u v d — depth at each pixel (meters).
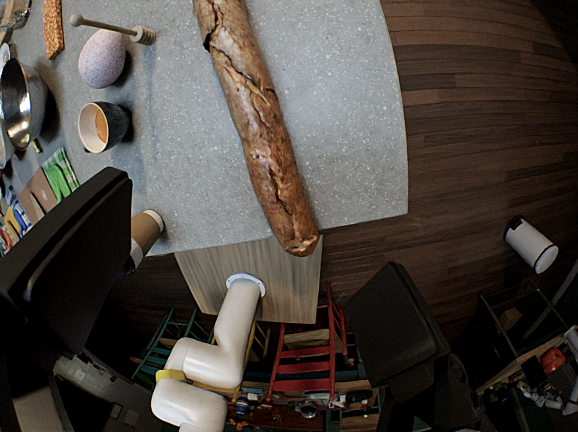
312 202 0.258
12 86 0.145
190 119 0.219
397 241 1.359
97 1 0.128
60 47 0.150
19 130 0.191
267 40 0.168
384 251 1.416
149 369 1.436
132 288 2.147
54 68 0.173
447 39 0.671
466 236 1.262
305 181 0.245
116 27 0.116
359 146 0.215
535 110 0.689
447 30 0.643
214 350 0.394
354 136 0.210
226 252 0.561
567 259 1.187
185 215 0.291
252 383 1.318
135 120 0.222
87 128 0.190
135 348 2.685
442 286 1.550
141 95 0.204
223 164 0.245
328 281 1.627
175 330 2.547
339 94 0.190
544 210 1.007
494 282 1.474
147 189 0.276
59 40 0.143
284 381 1.034
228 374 0.357
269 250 0.538
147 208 0.294
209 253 0.572
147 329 2.775
